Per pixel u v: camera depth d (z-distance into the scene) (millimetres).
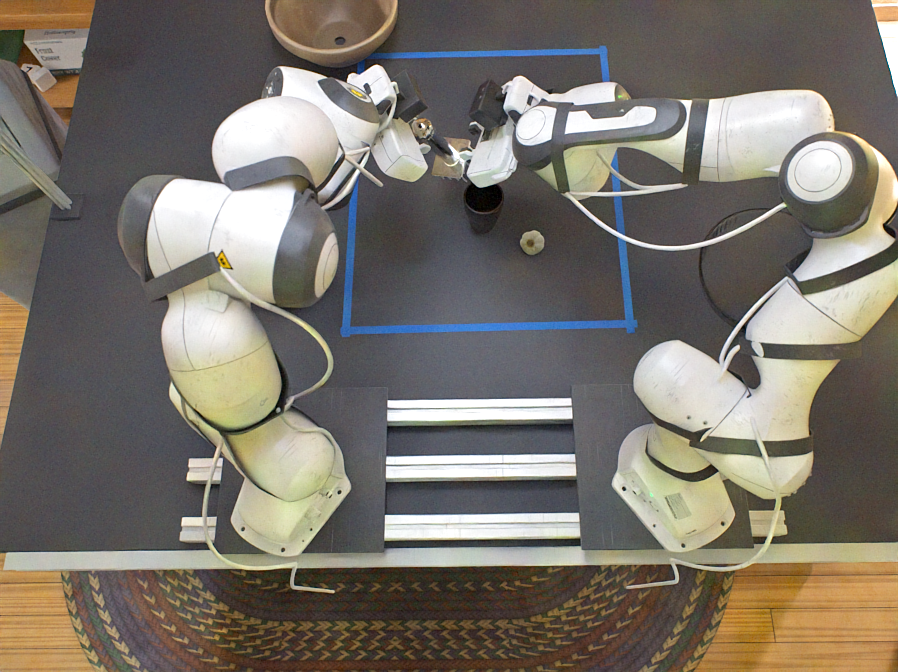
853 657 1897
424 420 1331
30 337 1441
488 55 1671
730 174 965
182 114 1625
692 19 1700
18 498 1330
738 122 924
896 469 1328
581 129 1014
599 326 1433
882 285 831
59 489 1335
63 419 1382
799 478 914
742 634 1920
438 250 1497
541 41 1683
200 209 695
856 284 834
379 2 1642
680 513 1182
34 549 1298
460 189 1547
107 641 1929
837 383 1386
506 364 1408
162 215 696
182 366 723
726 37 1680
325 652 1911
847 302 840
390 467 1308
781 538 1288
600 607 1942
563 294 1459
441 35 1693
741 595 1954
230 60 1676
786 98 901
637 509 1255
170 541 1300
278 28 1583
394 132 1187
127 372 1413
